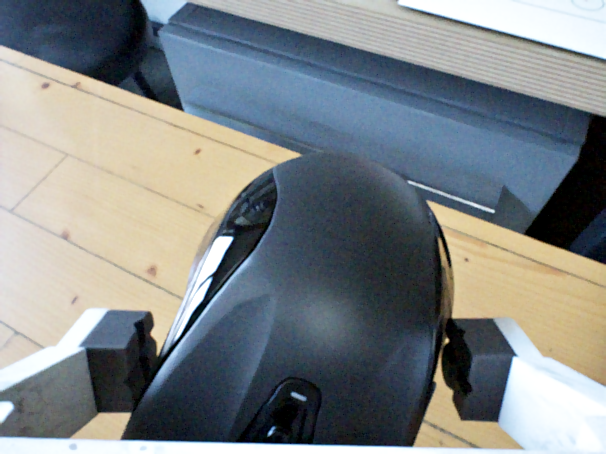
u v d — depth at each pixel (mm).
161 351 90
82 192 245
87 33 656
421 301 90
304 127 458
